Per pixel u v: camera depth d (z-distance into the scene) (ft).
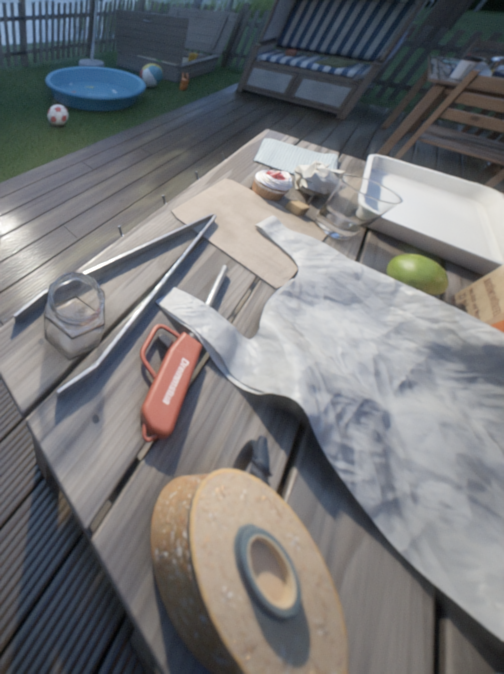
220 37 14.727
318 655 0.444
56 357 1.062
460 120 5.238
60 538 2.353
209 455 0.855
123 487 0.823
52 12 14.152
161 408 0.891
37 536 2.354
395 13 9.790
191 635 0.553
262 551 0.522
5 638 1.986
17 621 2.040
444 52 10.303
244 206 1.813
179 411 0.898
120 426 0.903
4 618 2.050
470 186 1.927
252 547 0.525
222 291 1.315
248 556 0.500
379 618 0.642
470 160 8.035
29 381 0.995
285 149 2.463
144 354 1.045
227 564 0.509
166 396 0.917
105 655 1.969
